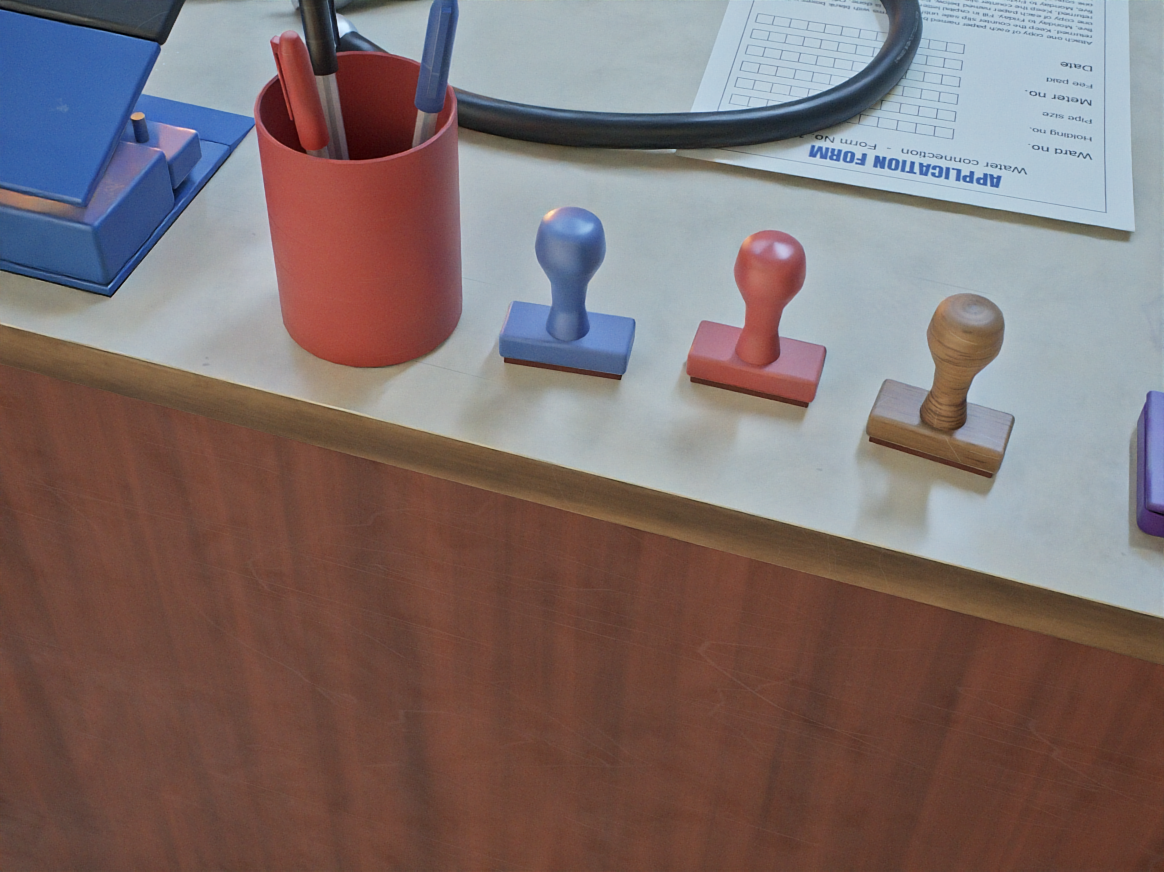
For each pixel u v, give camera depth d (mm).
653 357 629
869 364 630
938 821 681
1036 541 565
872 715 644
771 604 616
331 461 641
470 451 594
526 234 683
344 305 595
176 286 651
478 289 656
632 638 659
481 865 839
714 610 630
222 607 743
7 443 705
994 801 659
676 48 797
